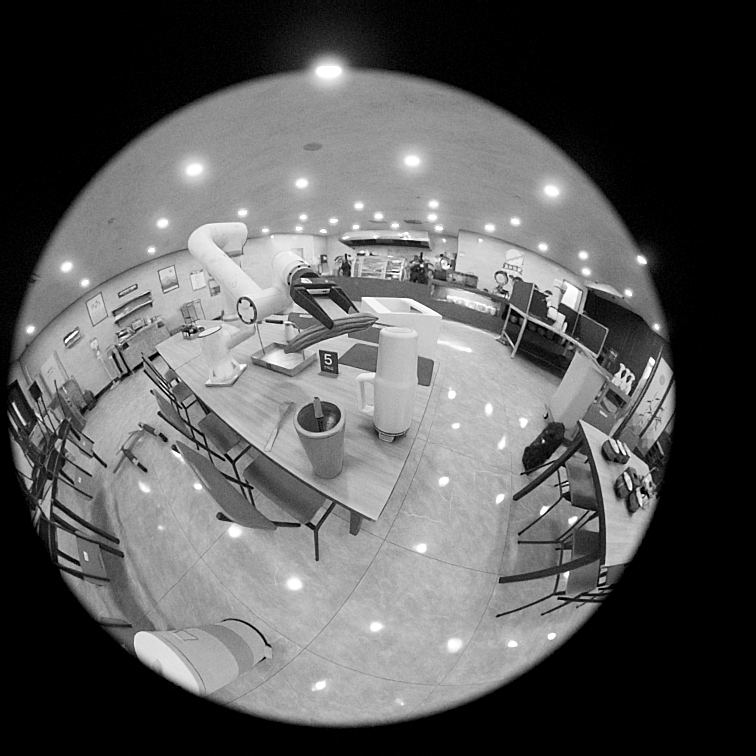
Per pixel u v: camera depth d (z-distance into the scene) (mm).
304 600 559
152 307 2900
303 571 693
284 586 614
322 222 4446
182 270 3175
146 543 567
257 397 628
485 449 1207
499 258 3280
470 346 2706
